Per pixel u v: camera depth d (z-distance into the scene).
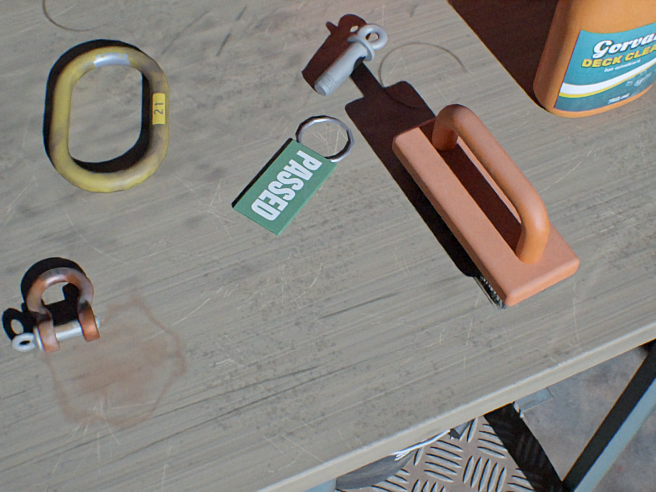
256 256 0.755
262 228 0.768
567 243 0.773
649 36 0.770
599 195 0.797
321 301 0.738
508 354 0.723
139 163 0.777
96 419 0.684
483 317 0.737
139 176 0.773
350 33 0.872
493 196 0.743
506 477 1.365
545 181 0.801
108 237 0.758
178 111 0.822
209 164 0.796
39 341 0.693
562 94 0.808
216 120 0.818
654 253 0.771
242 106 0.827
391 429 0.690
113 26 0.866
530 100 0.843
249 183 0.788
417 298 0.743
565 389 1.655
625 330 0.736
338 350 0.719
